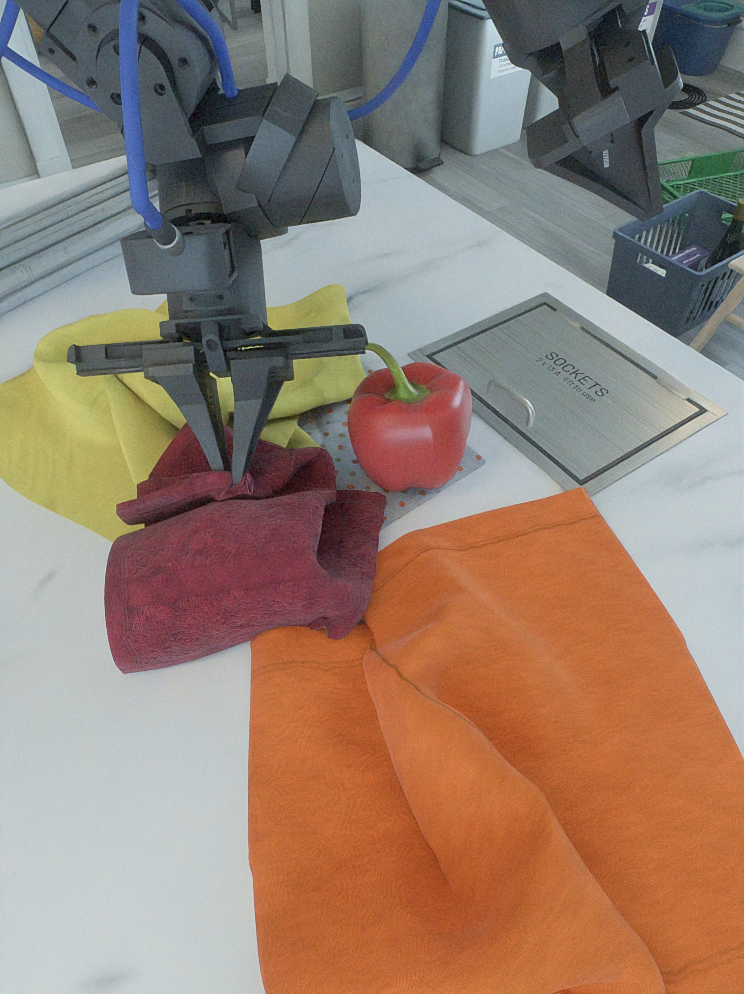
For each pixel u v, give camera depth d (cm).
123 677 41.0
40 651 42.1
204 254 33.8
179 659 40.7
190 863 34.6
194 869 34.4
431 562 43.5
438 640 37.8
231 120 38.5
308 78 268.6
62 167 238.7
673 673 40.3
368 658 39.5
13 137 228.0
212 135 39.1
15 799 36.6
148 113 37.1
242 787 36.9
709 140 294.9
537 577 44.7
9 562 46.3
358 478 50.7
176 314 41.7
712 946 31.8
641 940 29.6
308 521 40.9
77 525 48.2
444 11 244.6
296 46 259.9
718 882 33.5
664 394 56.1
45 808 36.3
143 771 37.5
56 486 50.3
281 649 40.5
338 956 30.1
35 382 56.5
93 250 68.4
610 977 29.0
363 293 65.6
